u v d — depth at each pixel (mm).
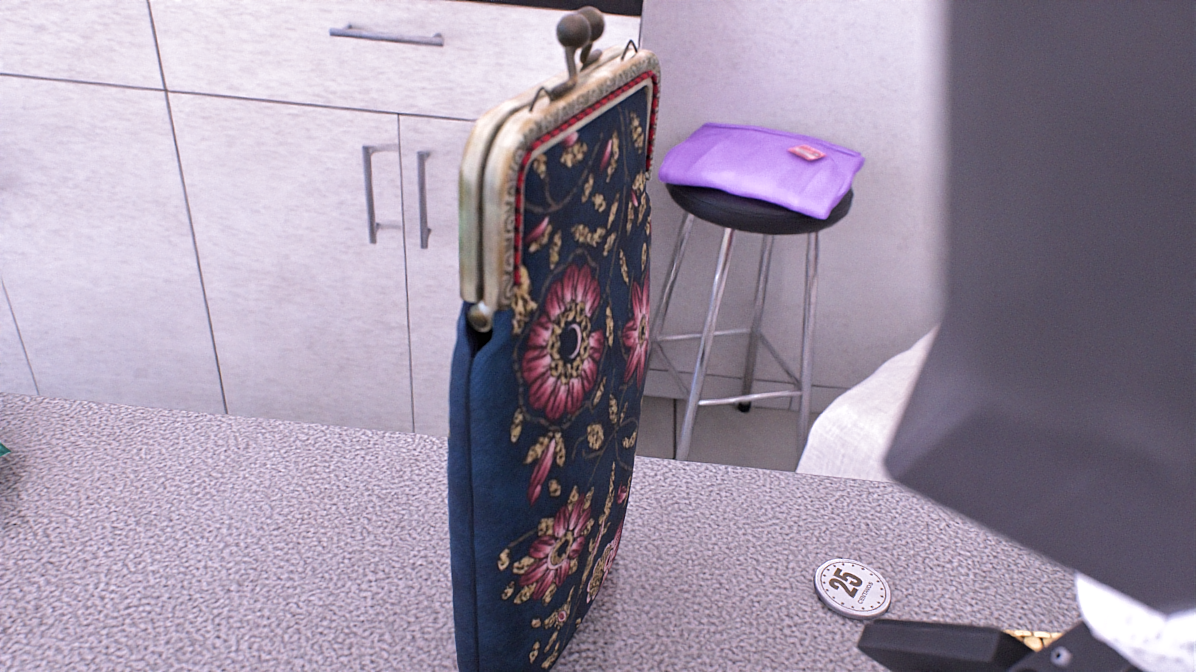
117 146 1396
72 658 257
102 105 1362
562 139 186
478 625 229
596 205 204
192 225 1467
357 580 288
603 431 234
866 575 302
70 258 1509
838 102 1613
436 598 284
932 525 329
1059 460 69
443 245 1444
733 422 1919
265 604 277
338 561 294
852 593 295
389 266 1472
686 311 1863
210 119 1361
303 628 270
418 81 1306
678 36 1573
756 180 1372
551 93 180
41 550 289
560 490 218
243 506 312
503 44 1269
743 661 272
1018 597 302
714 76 1605
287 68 1311
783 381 1937
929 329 1844
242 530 303
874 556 313
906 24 1536
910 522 330
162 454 332
